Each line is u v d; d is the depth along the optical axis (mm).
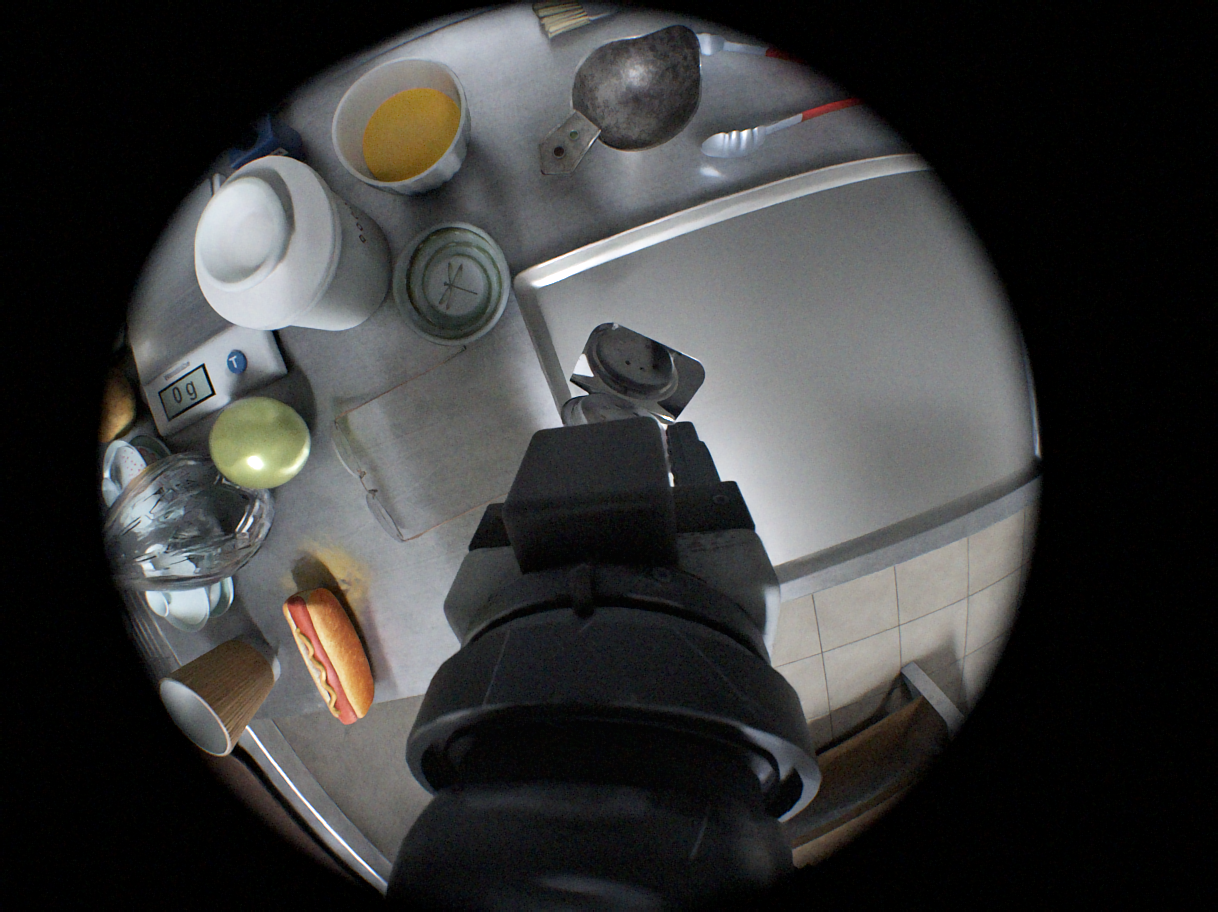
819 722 1445
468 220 320
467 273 321
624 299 325
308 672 436
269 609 419
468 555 98
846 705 1422
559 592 66
